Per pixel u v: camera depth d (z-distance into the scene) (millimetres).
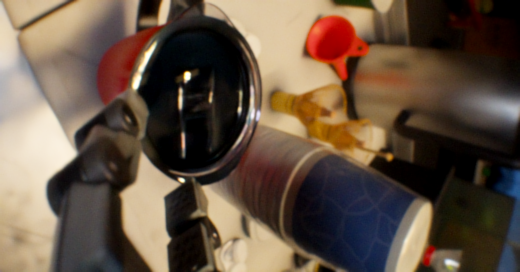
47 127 302
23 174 289
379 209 169
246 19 370
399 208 164
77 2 233
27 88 278
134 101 99
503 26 3437
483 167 2664
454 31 3464
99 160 57
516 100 316
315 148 223
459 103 379
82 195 53
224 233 415
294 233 206
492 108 342
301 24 439
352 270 180
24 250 298
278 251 509
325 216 186
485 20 3650
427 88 416
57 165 318
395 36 620
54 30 225
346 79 529
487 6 2498
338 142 454
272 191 219
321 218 188
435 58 422
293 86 453
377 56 496
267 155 236
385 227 161
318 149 225
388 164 668
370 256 164
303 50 452
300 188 203
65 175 57
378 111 498
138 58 138
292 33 430
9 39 253
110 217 52
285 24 417
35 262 310
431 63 421
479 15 2685
